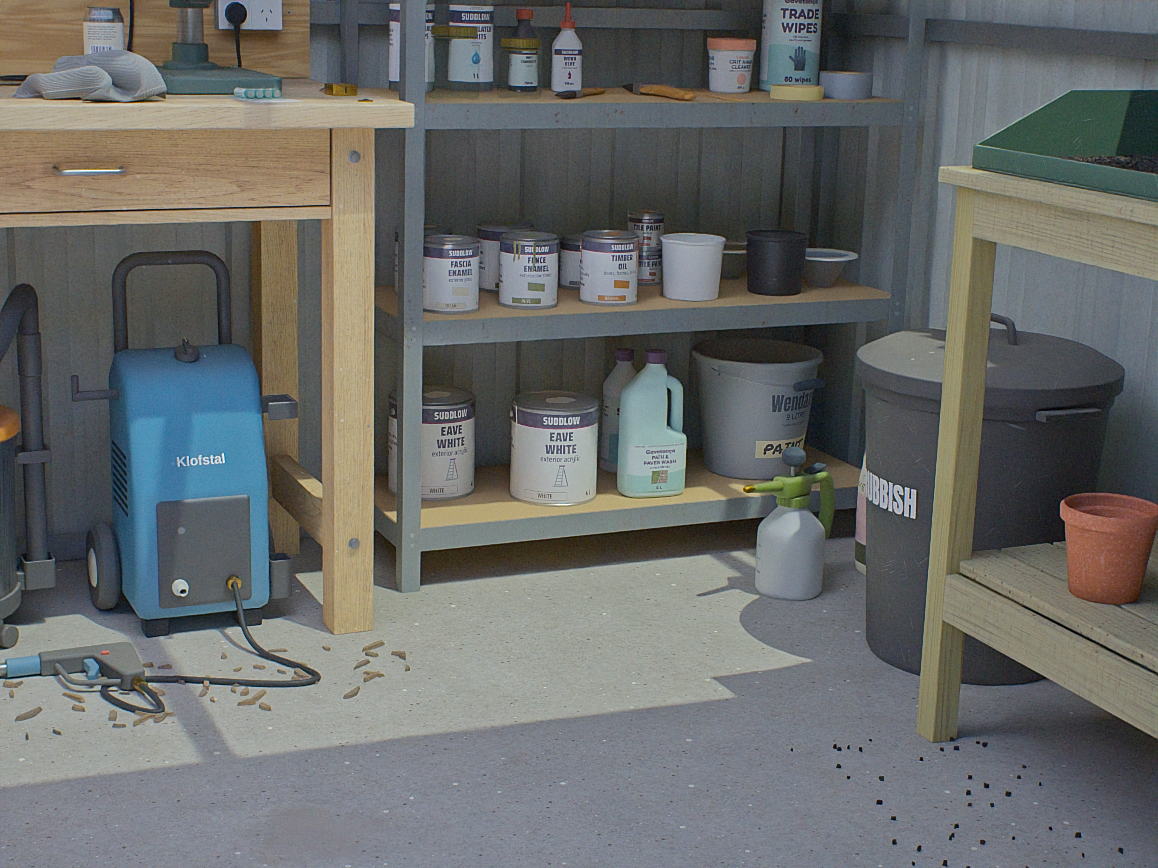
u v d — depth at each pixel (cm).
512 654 319.8
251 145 301.9
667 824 258.4
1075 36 329.3
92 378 359.7
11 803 258.7
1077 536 264.1
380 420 385.4
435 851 248.6
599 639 328.1
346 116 301.0
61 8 337.1
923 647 288.3
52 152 289.8
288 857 245.7
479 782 269.8
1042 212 254.9
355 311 314.3
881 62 394.1
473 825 256.3
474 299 347.5
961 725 295.4
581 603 346.2
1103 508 272.1
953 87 369.9
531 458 362.2
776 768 277.5
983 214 266.9
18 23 334.8
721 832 256.5
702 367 385.6
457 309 345.3
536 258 350.4
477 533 352.4
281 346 358.4
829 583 361.7
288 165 305.0
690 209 402.6
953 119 370.7
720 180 404.5
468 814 259.6
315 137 305.7
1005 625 269.0
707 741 286.4
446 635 327.8
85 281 355.1
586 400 367.2
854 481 387.9
